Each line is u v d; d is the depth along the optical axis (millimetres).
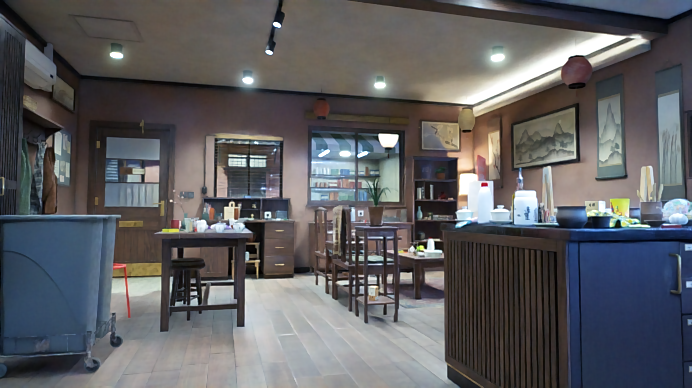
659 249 1726
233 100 6694
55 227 2522
